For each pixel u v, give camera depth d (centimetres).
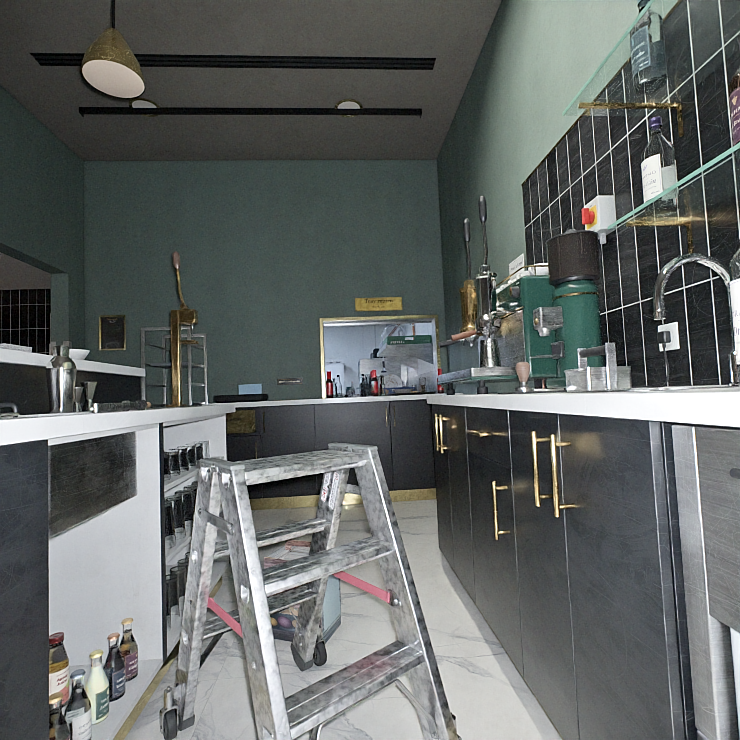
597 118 176.9
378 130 397.3
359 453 126.0
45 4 259.8
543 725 122.1
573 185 196.4
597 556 86.6
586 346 153.3
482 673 145.6
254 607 89.9
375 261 440.7
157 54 300.2
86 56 168.0
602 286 177.9
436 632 171.7
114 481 122.7
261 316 429.7
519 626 127.6
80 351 182.2
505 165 273.9
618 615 80.6
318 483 375.3
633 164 156.9
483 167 313.7
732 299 63.8
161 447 146.6
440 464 223.0
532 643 119.0
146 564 142.5
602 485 84.0
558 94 207.4
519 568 126.0
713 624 63.5
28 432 78.2
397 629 114.9
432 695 105.6
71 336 396.1
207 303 426.8
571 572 96.8
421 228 445.9
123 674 123.8
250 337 427.8
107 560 141.7
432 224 447.0
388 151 432.3
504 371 176.6
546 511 107.7
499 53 276.6
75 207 409.9
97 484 114.2
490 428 146.0
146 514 143.4
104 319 418.7
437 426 210.4
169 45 293.3
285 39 292.4
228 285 429.2
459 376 192.6
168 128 381.5
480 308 193.4
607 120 170.6
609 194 171.1
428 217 447.1
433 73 329.3
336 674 101.2
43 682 83.2
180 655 126.1
